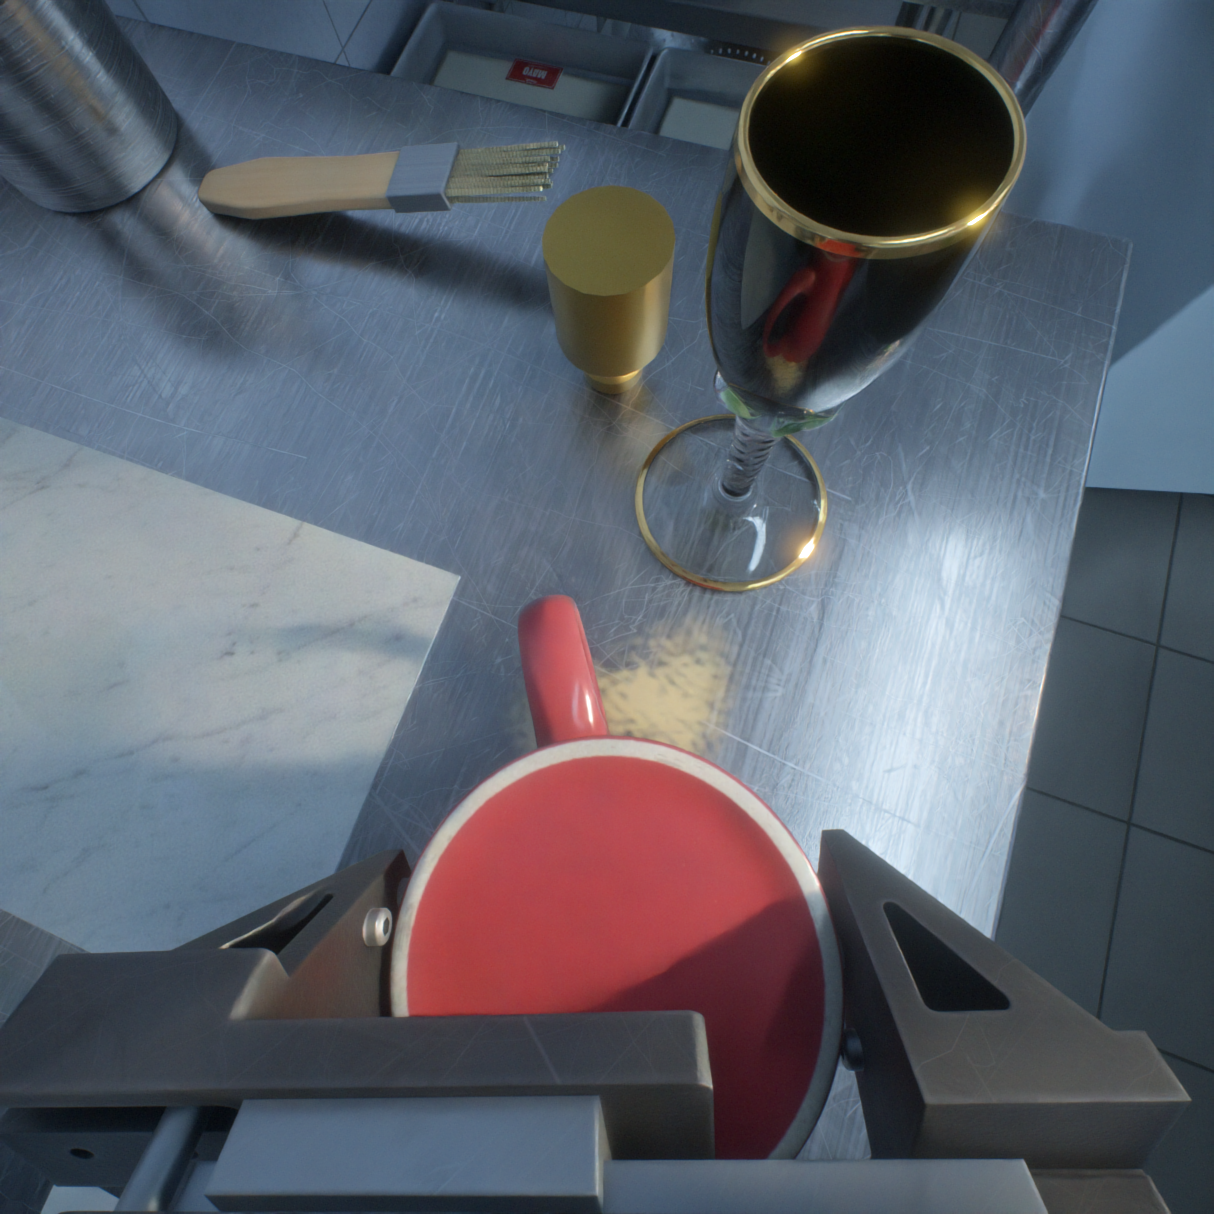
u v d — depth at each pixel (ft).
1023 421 0.769
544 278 0.868
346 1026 0.240
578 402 0.816
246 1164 0.213
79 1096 0.233
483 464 0.803
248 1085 0.226
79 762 0.735
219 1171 0.212
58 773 0.733
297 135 0.963
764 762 0.689
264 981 0.266
